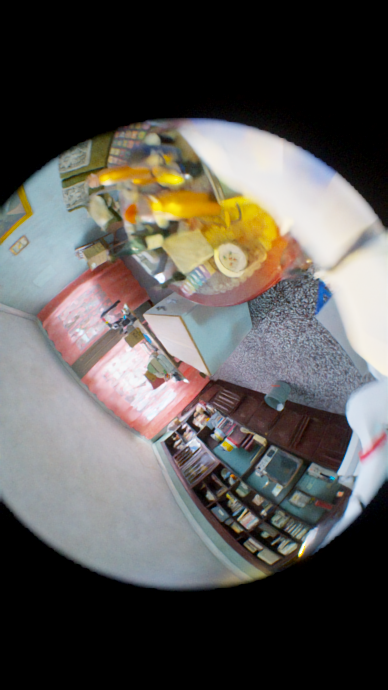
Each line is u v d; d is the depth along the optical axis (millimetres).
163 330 1266
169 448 2677
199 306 906
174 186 199
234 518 788
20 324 1128
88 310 2487
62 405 1407
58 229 719
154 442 3331
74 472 717
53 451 689
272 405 1644
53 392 1378
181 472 1859
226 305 536
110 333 2751
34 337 1506
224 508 998
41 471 367
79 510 339
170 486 1851
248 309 1281
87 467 945
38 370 1266
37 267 926
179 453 2290
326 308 311
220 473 1707
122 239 1860
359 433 84
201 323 959
